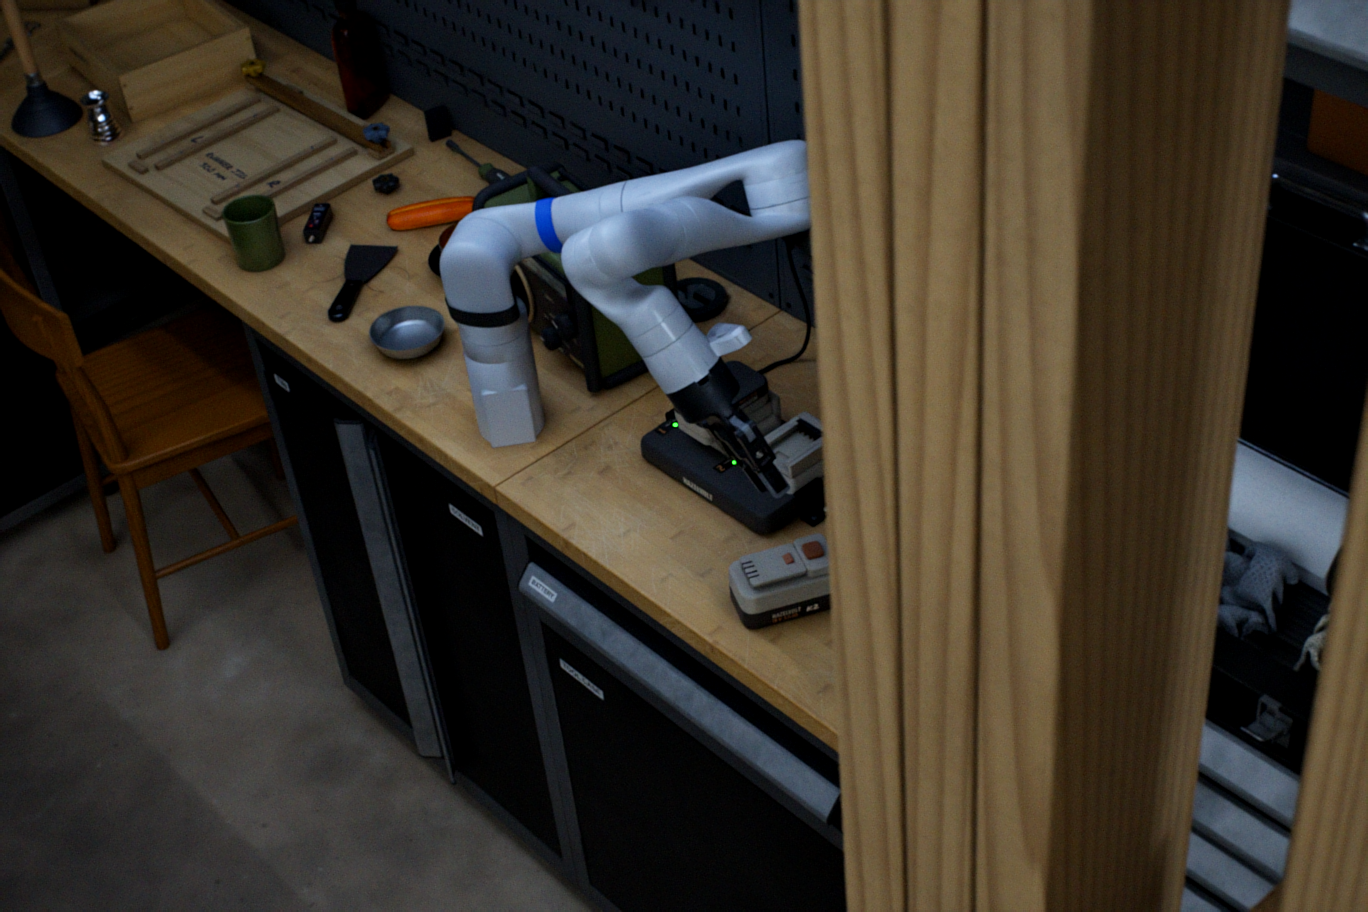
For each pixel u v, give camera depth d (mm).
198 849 3474
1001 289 591
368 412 2922
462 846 3430
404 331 2954
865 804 818
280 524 3846
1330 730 578
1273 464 1947
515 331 2639
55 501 4133
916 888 821
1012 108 550
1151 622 702
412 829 3468
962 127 569
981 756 731
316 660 3805
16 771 3650
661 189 2456
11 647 3902
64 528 4164
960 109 566
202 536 4108
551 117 3142
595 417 2780
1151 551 676
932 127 579
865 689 771
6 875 3465
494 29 3151
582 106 3068
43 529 4167
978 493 656
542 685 2938
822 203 637
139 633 3902
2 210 3754
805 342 2819
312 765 3601
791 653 2402
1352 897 609
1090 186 548
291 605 3927
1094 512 636
